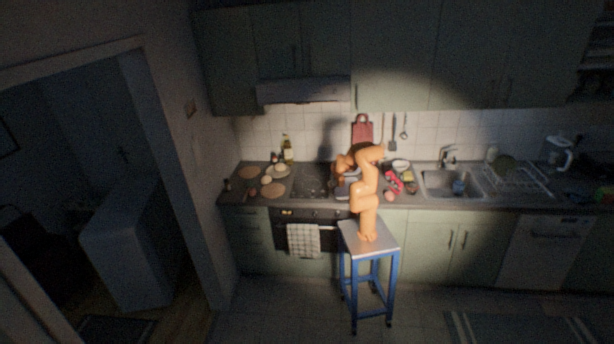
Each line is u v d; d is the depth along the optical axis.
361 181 1.744
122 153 2.824
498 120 2.274
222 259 2.389
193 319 2.437
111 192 2.540
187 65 1.876
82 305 2.638
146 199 2.408
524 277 2.257
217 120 2.302
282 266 2.576
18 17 0.916
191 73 1.923
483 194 2.080
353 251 1.849
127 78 1.538
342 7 1.749
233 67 2.014
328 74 1.953
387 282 2.586
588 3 1.585
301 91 1.892
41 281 2.344
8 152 2.425
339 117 2.433
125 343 2.306
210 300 2.424
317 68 1.943
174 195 1.901
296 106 2.435
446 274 2.366
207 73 2.063
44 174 2.720
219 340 2.272
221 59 1.998
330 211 2.171
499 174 2.216
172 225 2.845
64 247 2.498
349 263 2.449
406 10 1.713
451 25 1.720
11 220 2.454
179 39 1.787
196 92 1.986
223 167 2.411
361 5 1.730
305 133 2.546
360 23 1.778
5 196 2.411
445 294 2.445
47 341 1.002
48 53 1.007
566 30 1.659
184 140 1.840
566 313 2.234
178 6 1.778
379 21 1.759
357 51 1.859
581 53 1.704
